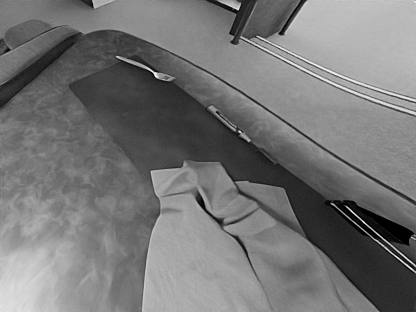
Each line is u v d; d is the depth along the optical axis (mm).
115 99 623
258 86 1541
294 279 360
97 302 377
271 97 1474
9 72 635
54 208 452
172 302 372
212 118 567
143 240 410
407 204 453
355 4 2633
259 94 1496
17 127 584
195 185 442
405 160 1214
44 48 725
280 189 450
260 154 491
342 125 1320
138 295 377
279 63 1671
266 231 379
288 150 504
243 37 1884
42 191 475
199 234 404
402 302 393
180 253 397
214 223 392
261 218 384
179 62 709
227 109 586
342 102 1421
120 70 696
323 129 1306
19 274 400
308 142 514
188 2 2295
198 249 399
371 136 1281
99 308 375
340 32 2332
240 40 1866
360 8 2575
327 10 2601
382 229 390
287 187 453
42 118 598
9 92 635
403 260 412
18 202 463
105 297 379
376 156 1216
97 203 454
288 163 486
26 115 607
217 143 523
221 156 502
